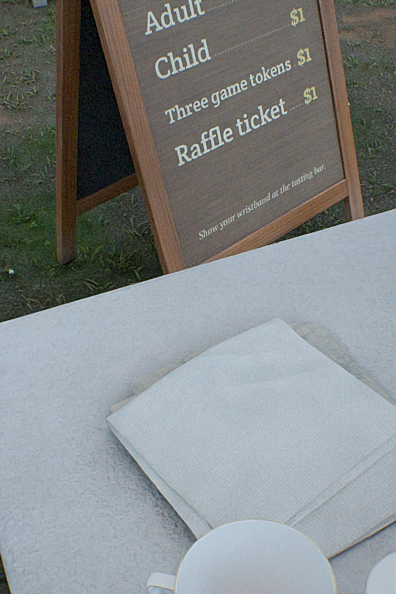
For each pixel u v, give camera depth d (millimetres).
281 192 1773
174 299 699
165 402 573
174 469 532
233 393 584
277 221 1776
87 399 611
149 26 1451
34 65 2998
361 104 2610
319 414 565
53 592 485
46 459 567
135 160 1506
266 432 555
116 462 562
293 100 1731
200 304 692
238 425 561
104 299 704
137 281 1935
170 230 1586
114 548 508
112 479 551
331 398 576
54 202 2232
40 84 2859
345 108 1835
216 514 502
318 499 513
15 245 2074
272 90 1685
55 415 600
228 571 452
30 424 594
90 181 1868
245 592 461
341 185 1888
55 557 504
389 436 547
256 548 449
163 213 1565
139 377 604
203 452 544
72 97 1629
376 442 543
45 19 3384
